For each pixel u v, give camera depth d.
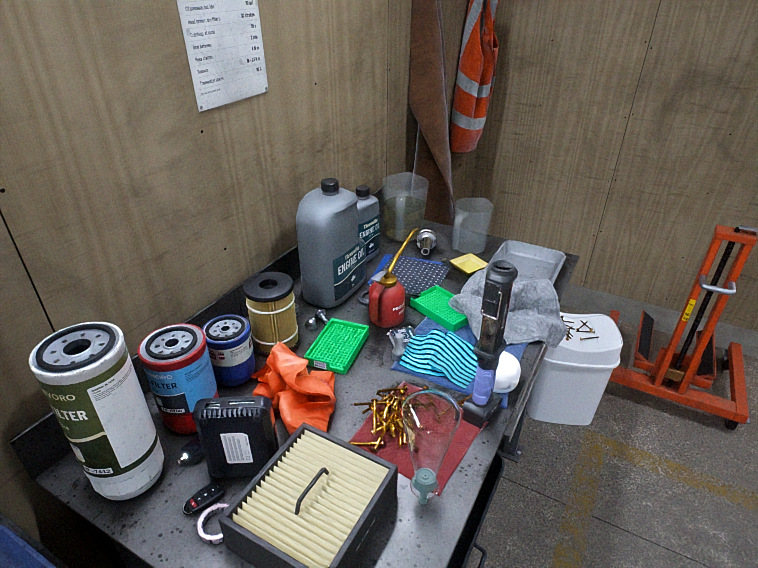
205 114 1.013
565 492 1.839
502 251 1.499
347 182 1.579
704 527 1.725
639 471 1.917
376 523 0.769
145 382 1.020
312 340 1.180
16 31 0.688
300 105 1.272
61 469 0.875
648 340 2.296
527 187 2.640
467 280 1.409
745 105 2.027
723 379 2.348
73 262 0.849
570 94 2.325
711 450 2.001
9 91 0.699
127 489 0.799
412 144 1.936
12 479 0.856
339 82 1.396
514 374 1.012
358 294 1.336
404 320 1.248
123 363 0.719
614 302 2.708
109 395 0.705
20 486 0.872
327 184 1.185
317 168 1.413
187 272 1.084
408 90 1.784
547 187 2.587
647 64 2.123
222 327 1.011
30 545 0.760
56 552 0.976
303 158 1.343
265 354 1.119
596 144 2.373
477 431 0.947
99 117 0.822
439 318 1.225
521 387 1.049
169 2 0.878
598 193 2.475
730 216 2.241
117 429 0.736
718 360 2.463
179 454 0.902
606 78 2.222
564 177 2.520
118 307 0.952
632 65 2.151
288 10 1.143
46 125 0.754
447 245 1.587
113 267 0.920
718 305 1.825
